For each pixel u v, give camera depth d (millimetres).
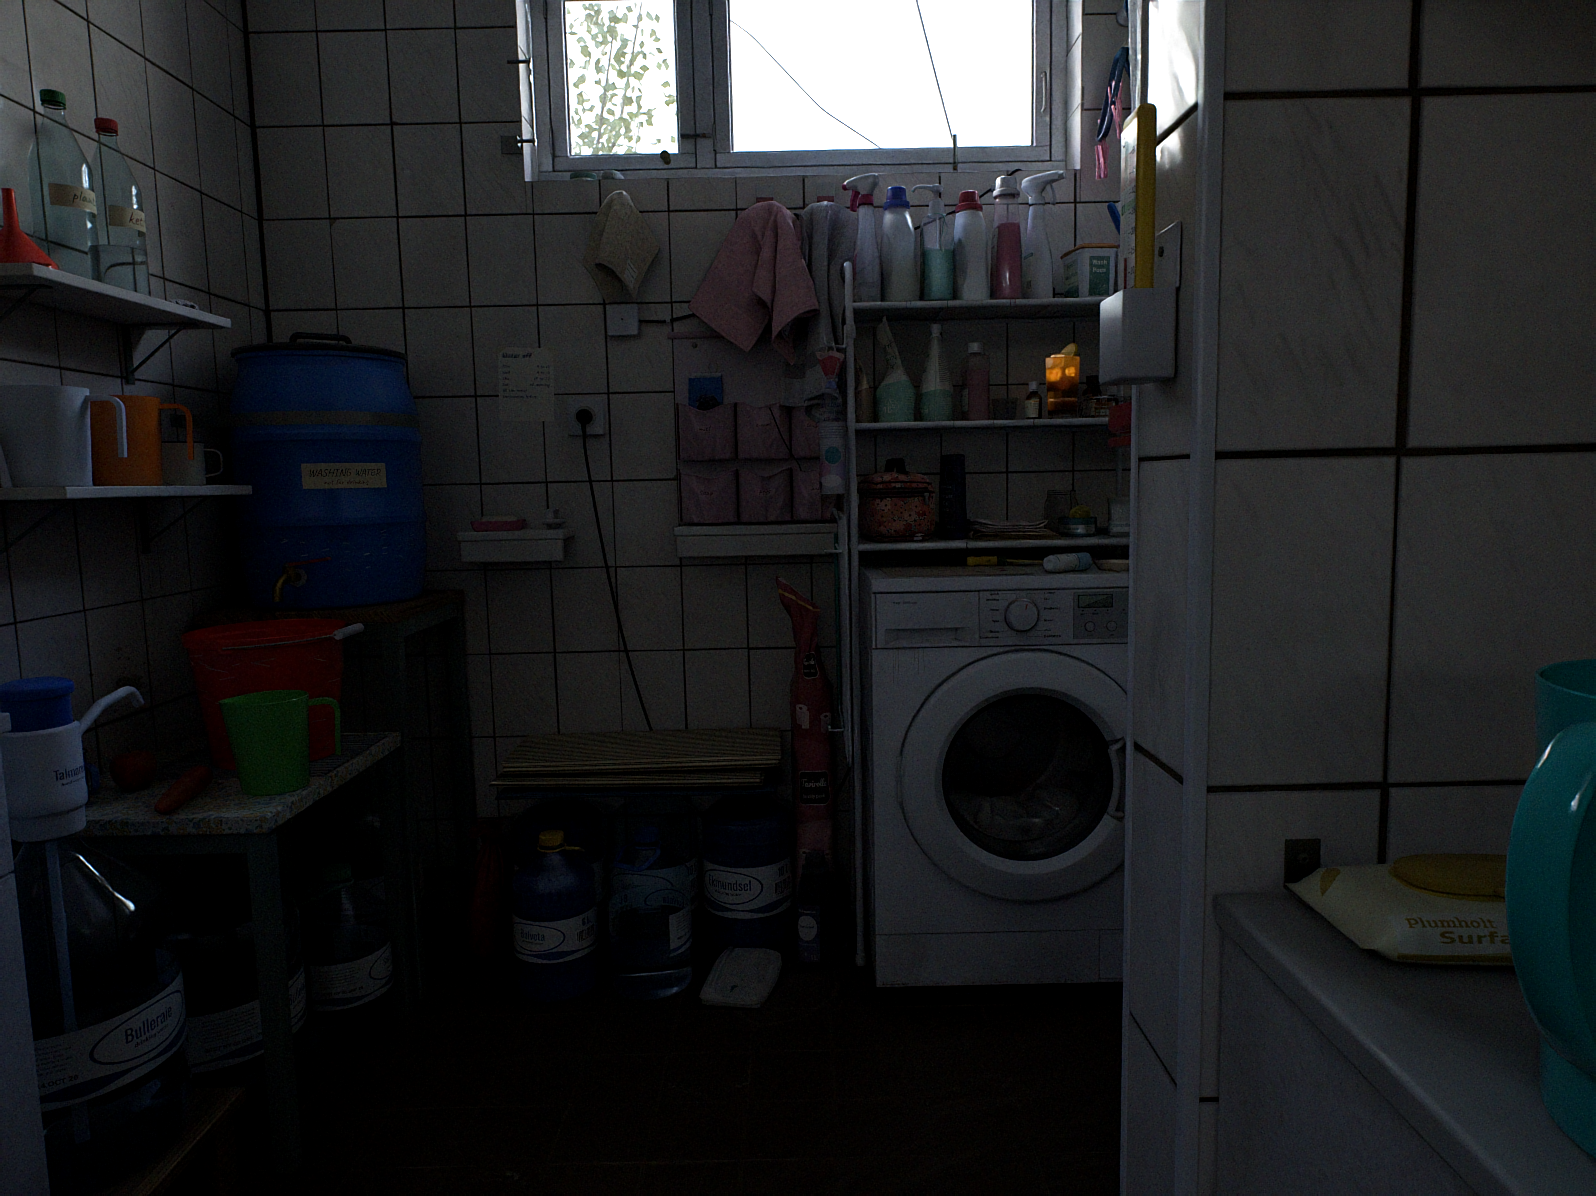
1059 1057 1869
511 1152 1636
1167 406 661
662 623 2468
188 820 1522
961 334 2393
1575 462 612
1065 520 2238
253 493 2043
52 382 1691
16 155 1624
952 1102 1742
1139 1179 750
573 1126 1699
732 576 2456
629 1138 1664
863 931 2233
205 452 2127
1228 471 612
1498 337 603
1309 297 600
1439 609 621
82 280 1537
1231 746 630
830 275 2265
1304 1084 537
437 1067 1880
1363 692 626
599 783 2166
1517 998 501
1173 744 662
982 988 2118
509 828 2524
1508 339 603
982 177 2353
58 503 1700
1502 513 615
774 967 2165
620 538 2444
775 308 2254
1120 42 2321
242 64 2305
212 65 2184
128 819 1523
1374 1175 473
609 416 2413
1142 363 637
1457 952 519
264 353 2019
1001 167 2456
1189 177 616
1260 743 630
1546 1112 413
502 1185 1559
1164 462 670
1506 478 613
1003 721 2334
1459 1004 497
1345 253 597
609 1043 1949
